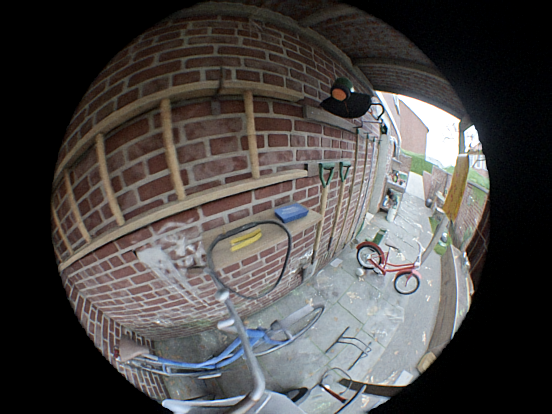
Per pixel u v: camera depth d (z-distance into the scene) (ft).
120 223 0.659
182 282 1.606
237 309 2.787
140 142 0.694
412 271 2.136
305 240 2.954
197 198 1.065
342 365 1.282
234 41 0.518
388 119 4.218
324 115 1.655
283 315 3.277
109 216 0.653
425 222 5.604
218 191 1.157
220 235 1.407
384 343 1.274
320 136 1.943
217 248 1.257
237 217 1.737
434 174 6.383
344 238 4.830
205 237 1.426
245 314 3.182
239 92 0.917
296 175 1.596
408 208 8.021
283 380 1.230
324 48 0.913
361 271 3.916
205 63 0.607
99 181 0.447
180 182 0.978
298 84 1.278
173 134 0.893
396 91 1.370
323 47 0.887
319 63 1.163
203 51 0.470
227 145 1.272
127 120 0.458
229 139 1.252
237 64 0.787
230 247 1.269
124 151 0.600
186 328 2.080
